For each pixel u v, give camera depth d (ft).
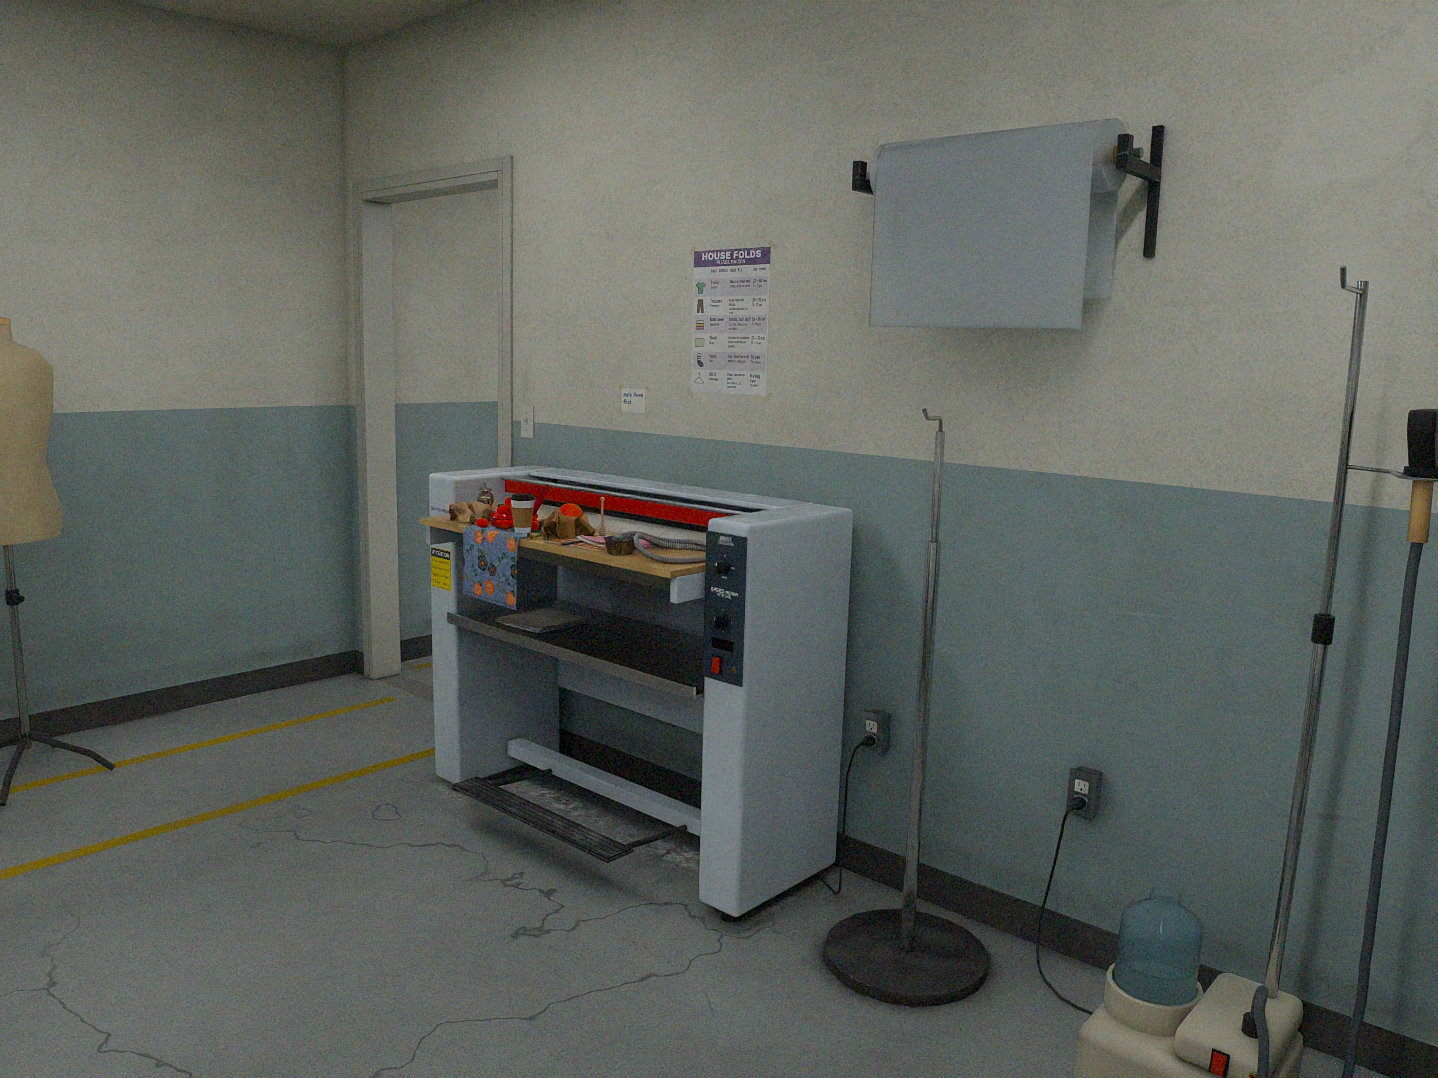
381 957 8.501
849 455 9.724
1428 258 6.596
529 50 11.969
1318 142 6.934
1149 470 7.948
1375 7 6.609
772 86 9.822
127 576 13.368
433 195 13.965
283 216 14.239
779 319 10.074
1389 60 6.598
